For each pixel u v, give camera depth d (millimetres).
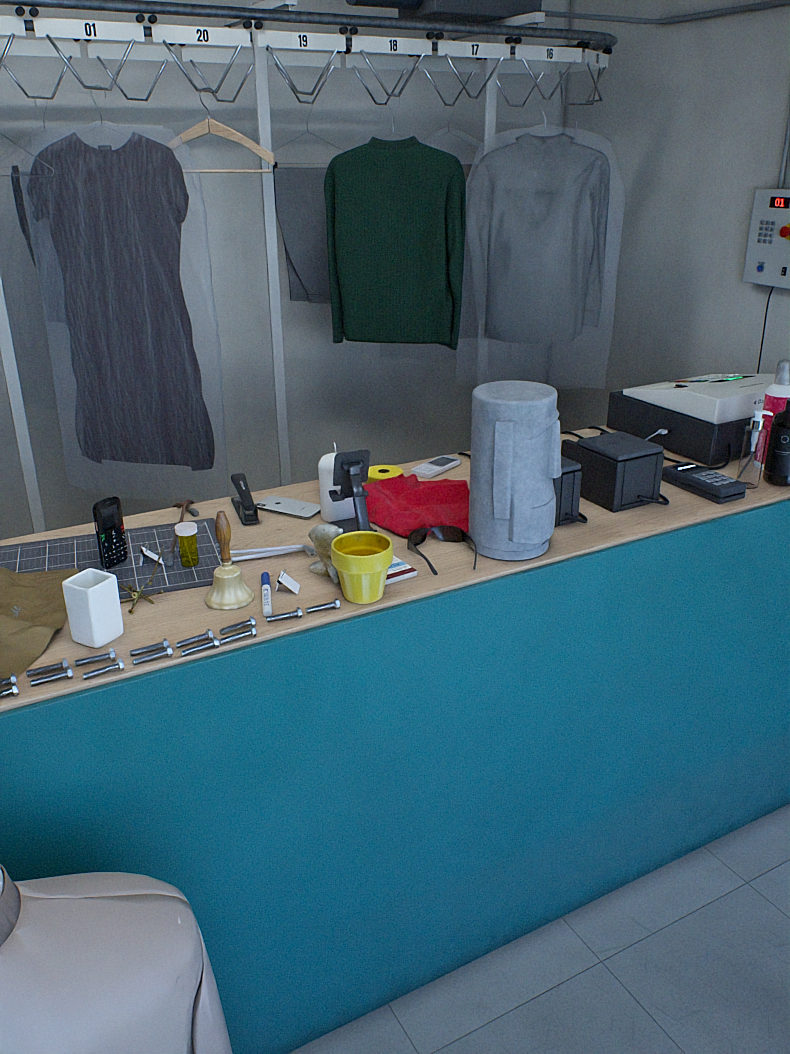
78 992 950
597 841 1961
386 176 2929
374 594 1445
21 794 1233
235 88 3415
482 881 1809
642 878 2099
